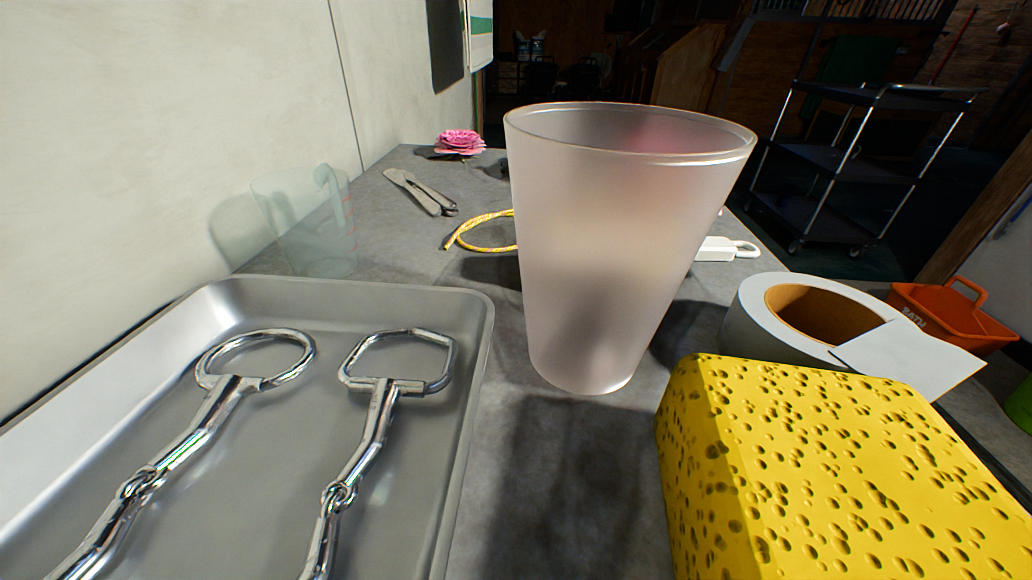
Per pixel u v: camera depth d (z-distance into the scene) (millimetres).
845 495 139
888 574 118
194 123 322
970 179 3768
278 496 198
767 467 147
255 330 287
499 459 221
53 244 234
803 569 119
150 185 289
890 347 239
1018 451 1246
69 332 245
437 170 652
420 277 376
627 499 204
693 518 154
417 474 210
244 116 376
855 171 2082
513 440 231
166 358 253
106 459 211
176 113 306
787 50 4412
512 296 354
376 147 680
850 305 285
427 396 254
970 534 129
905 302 1767
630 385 270
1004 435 1296
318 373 268
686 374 193
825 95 2073
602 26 7346
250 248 395
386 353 286
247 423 233
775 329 251
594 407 253
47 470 193
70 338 246
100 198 257
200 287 282
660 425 215
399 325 304
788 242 2466
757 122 4873
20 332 221
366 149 635
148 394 241
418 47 864
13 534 178
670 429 197
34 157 222
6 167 211
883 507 136
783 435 159
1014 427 1324
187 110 315
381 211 503
